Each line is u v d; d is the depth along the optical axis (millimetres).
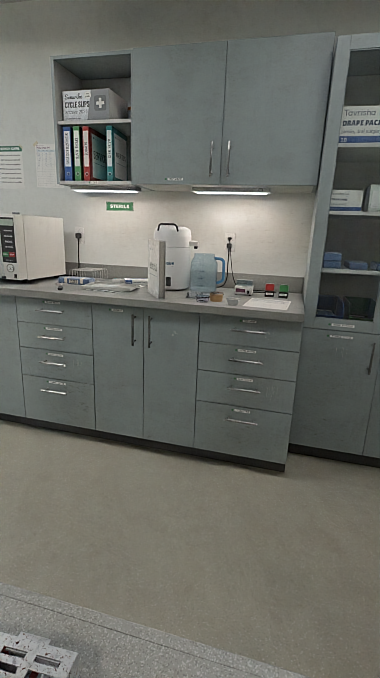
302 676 304
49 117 2509
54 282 2400
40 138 2562
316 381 2050
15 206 2739
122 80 2314
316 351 2009
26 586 1362
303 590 1390
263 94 1860
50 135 2538
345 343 1960
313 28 2019
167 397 2055
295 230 2293
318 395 2066
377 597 1375
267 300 2055
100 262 2677
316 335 1988
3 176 2702
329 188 1800
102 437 2335
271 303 1969
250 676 303
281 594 1371
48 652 283
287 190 2136
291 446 2257
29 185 2669
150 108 2011
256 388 1910
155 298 1979
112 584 1382
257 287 2419
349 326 1933
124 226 2565
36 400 2294
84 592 1348
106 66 2158
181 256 2201
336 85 1690
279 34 2064
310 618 1289
